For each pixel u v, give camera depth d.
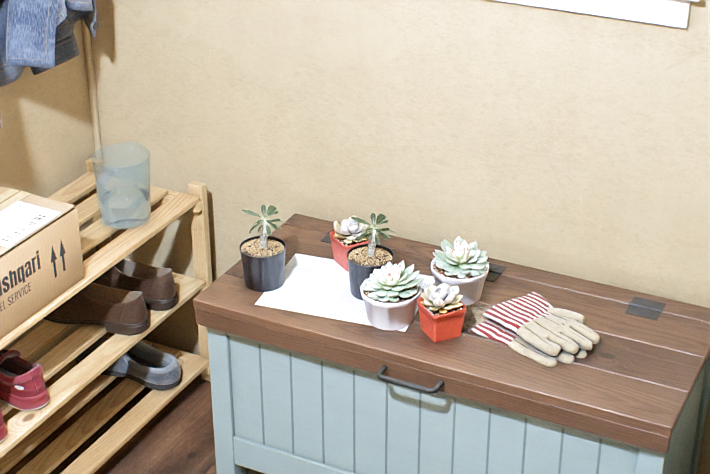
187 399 3.006
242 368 2.563
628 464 2.244
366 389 2.441
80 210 2.781
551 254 2.582
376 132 2.646
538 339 2.321
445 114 2.556
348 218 2.599
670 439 2.155
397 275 2.367
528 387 2.232
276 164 2.795
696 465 2.589
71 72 2.862
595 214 2.500
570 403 2.200
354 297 2.497
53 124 2.843
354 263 2.451
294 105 2.709
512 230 2.599
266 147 2.788
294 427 2.568
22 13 2.467
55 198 2.832
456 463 2.418
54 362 2.647
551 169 2.502
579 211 2.513
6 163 2.729
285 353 2.495
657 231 2.456
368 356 2.359
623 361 2.301
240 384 2.585
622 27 2.318
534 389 2.227
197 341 3.128
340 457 2.546
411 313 2.392
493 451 2.366
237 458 2.667
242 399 2.600
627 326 2.403
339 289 2.524
